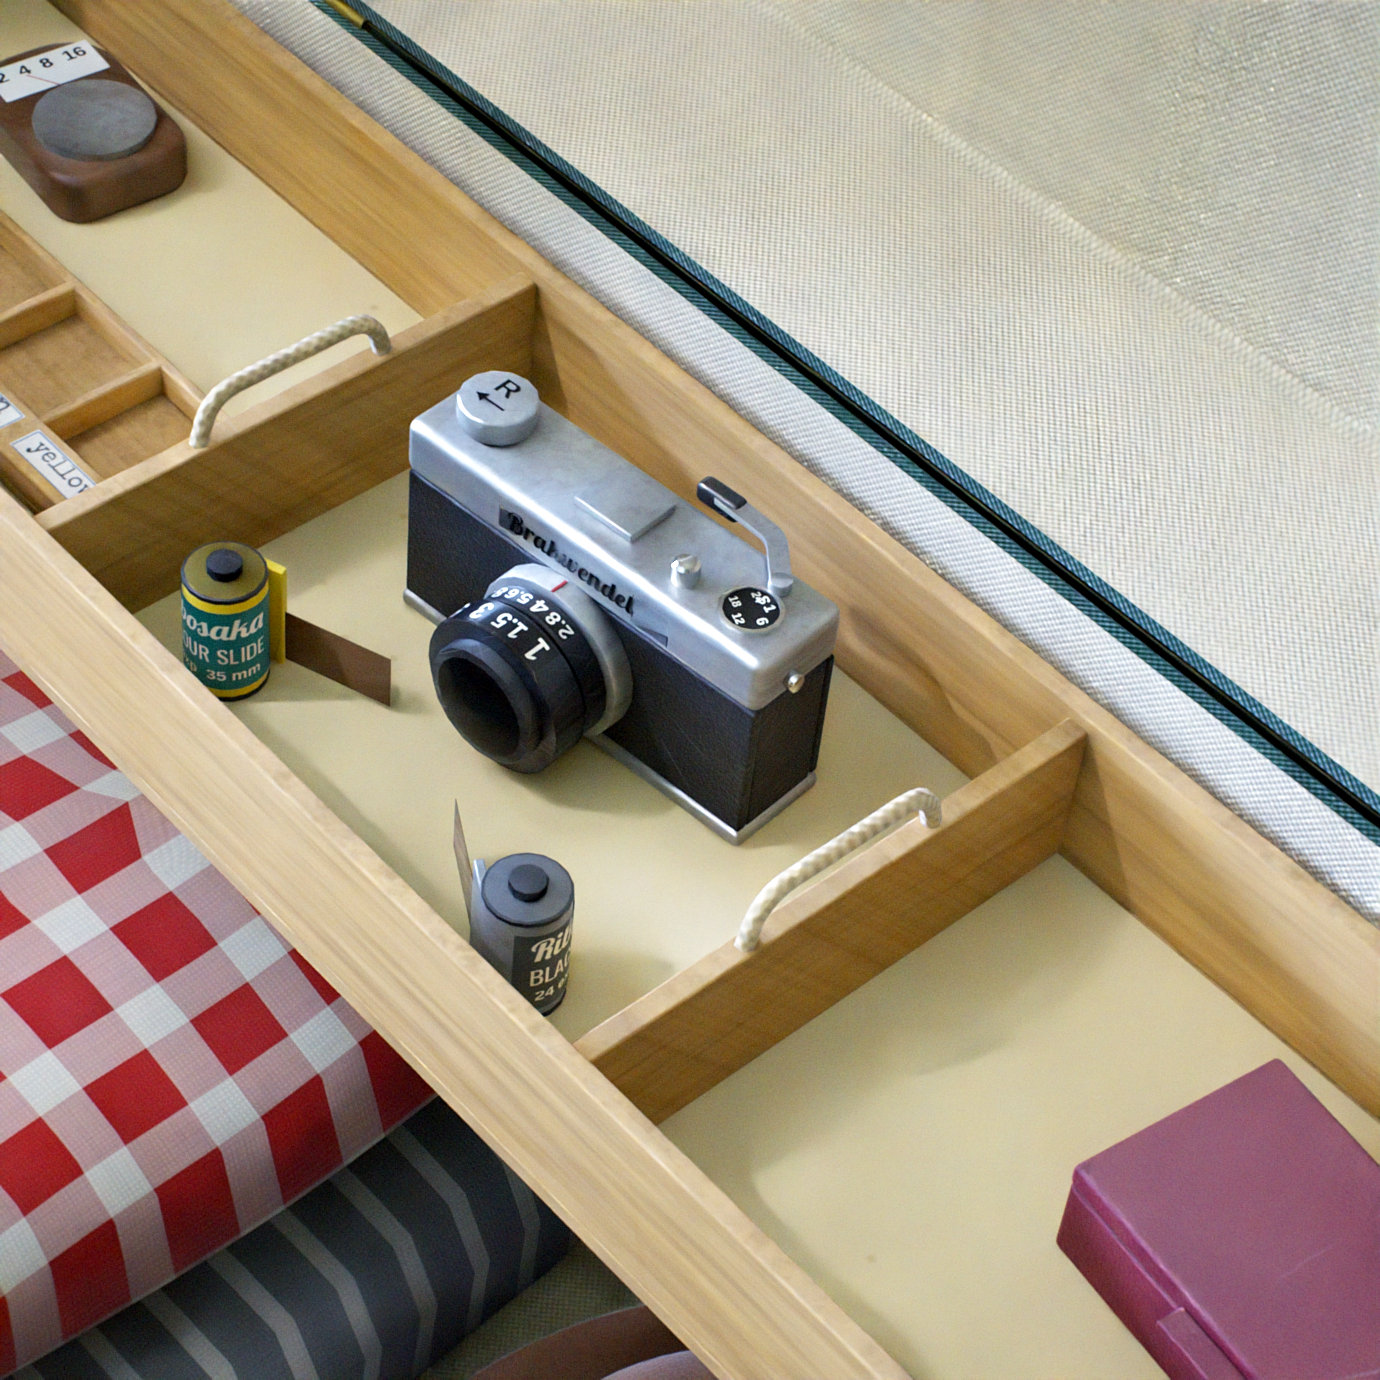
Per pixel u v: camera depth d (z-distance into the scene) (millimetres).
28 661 997
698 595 930
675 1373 951
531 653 939
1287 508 971
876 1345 793
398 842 961
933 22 1061
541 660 940
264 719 990
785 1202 885
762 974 887
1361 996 898
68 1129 987
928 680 988
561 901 895
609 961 937
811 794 984
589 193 1052
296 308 1116
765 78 1096
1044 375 1002
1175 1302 839
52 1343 992
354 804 970
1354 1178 861
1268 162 977
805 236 1037
